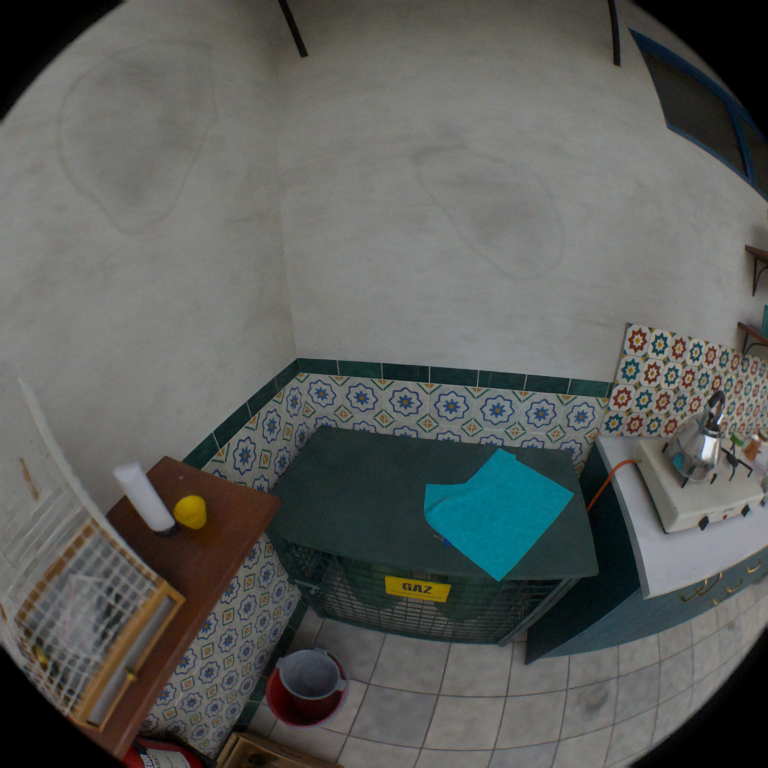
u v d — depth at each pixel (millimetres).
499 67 427
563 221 614
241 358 748
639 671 445
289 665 716
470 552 621
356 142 657
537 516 682
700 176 324
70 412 293
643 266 576
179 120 351
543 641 732
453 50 429
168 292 487
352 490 839
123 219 335
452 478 857
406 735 544
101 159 232
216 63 335
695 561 316
